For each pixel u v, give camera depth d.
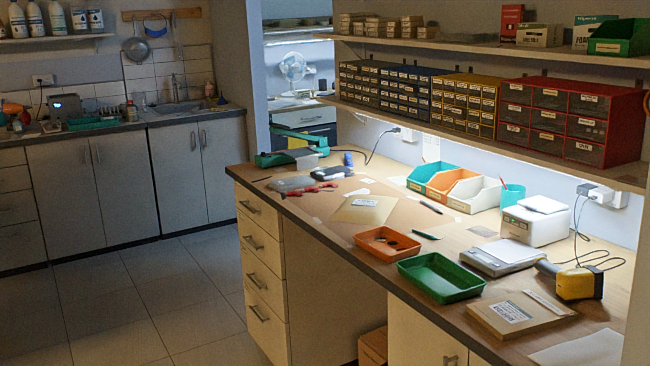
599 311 1.247
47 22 3.719
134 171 3.658
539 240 1.545
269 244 2.215
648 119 1.424
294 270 2.184
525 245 1.516
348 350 2.429
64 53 3.814
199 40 4.235
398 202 1.939
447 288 1.362
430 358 1.373
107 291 3.276
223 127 3.880
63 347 2.757
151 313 3.028
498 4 1.781
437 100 1.912
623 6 1.427
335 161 2.444
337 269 2.287
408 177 2.069
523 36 1.570
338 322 2.361
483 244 1.595
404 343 1.465
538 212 1.606
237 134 3.943
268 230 2.196
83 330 2.894
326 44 4.764
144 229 3.789
